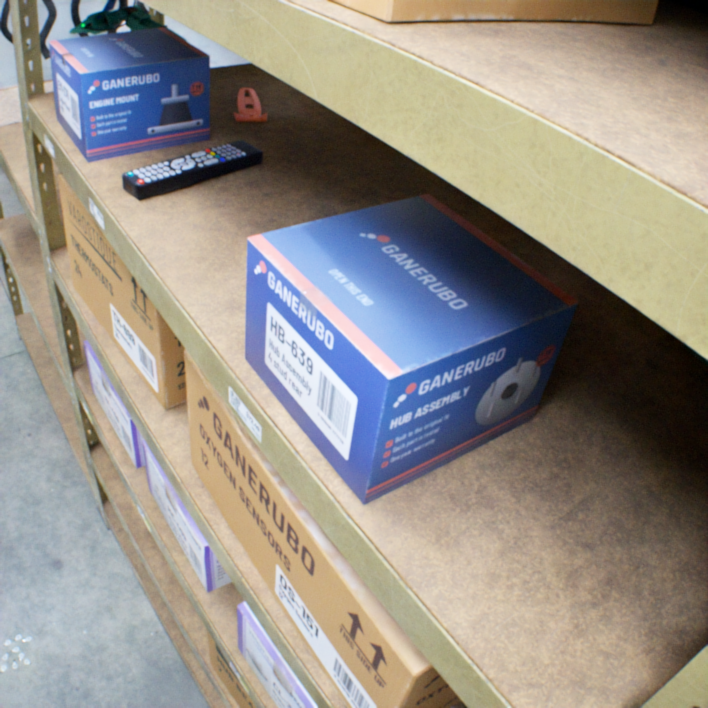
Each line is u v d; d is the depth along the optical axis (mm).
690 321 211
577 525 489
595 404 597
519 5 364
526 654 403
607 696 383
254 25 375
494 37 329
